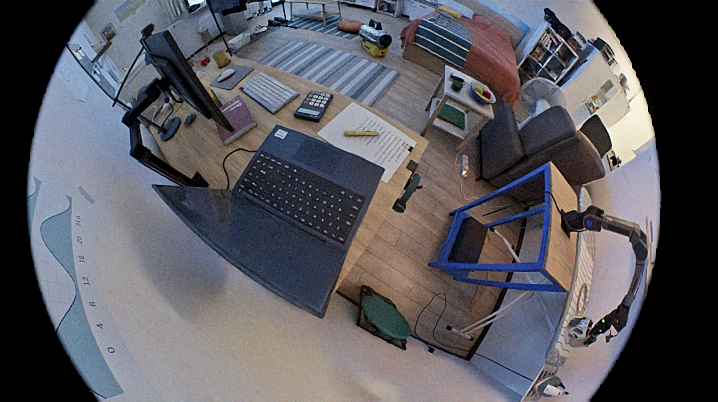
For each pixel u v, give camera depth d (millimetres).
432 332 1039
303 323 437
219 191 339
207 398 80
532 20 896
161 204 371
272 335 296
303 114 618
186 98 352
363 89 1657
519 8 903
